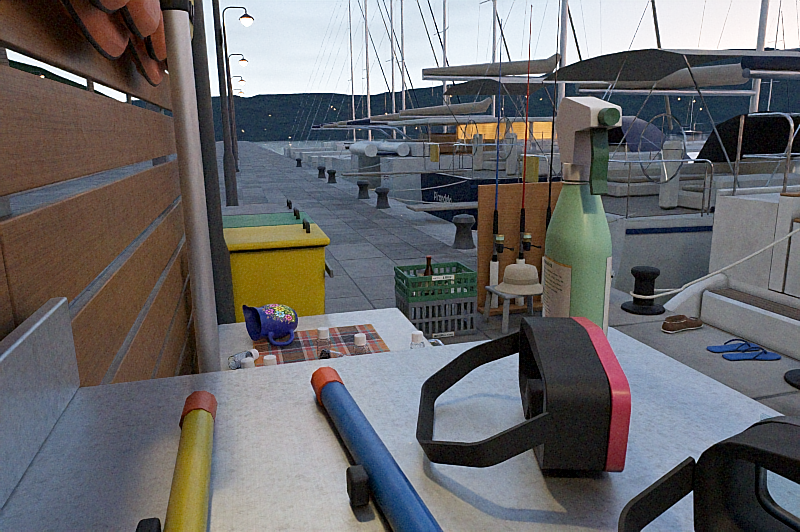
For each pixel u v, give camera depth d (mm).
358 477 368
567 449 381
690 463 316
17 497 391
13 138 541
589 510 367
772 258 4524
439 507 372
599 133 527
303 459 431
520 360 516
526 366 516
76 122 757
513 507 371
